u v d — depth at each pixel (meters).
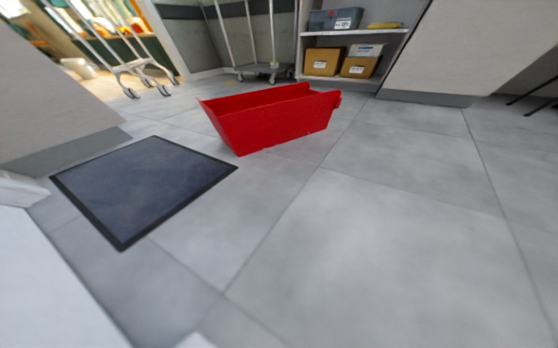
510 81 1.037
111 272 0.344
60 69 0.522
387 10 1.004
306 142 0.713
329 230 0.398
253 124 0.525
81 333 0.239
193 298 0.305
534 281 0.306
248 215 0.439
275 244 0.377
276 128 0.601
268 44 1.502
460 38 0.694
